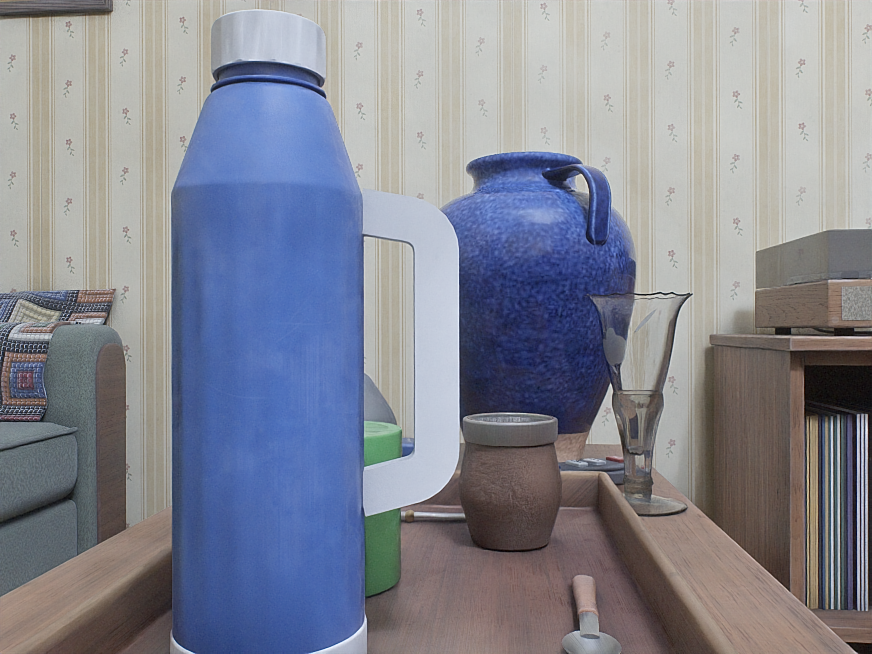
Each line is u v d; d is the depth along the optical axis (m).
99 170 1.744
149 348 1.734
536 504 0.565
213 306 0.339
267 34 0.355
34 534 1.360
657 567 0.440
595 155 1.648
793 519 1.181
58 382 1.512
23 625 0.450
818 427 1.251
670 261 1.635
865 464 1.241
